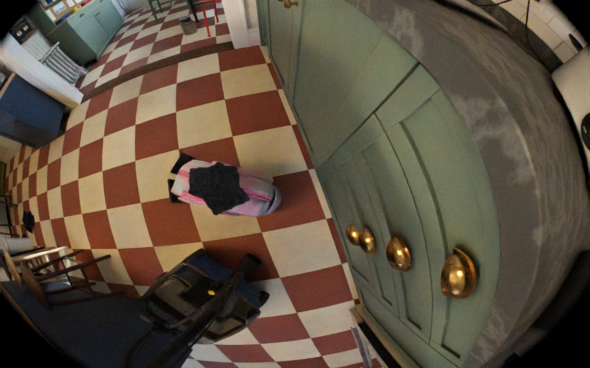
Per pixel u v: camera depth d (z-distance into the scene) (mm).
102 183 911
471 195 153
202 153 989
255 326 744
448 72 99
